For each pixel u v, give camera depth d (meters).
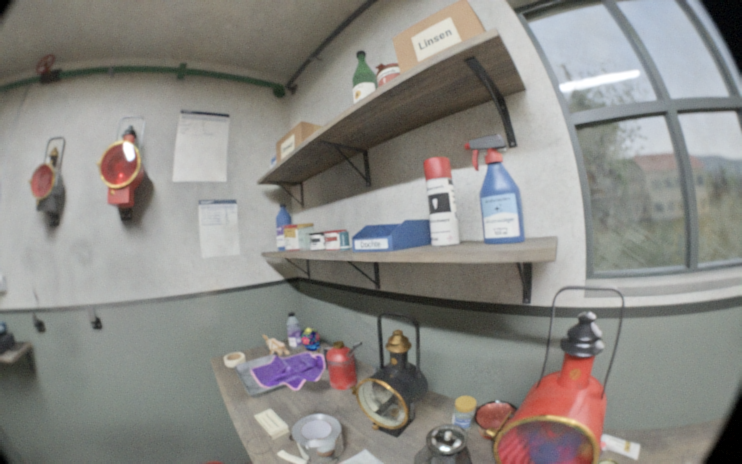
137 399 0.655
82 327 0.538
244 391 0.708
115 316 0.682
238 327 1.112
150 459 0.562
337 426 0.470
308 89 1.193
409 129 0.693
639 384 0.187
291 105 1.365
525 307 0.471
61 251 0.501
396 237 0.525
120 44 0.532
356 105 0.548
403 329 0.786
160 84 0.831
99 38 0.397
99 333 0.602
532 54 0.370
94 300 0.614
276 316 1.265
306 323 1.361
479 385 0.555
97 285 0.636
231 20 0.750
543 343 0.425
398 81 0.440
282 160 0.906
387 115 0.594
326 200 1.099
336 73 0.985
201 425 0.852
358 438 0.489
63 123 0.451
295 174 1.094
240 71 1.153
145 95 0.782
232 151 1.147
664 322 0.171
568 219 0.386
